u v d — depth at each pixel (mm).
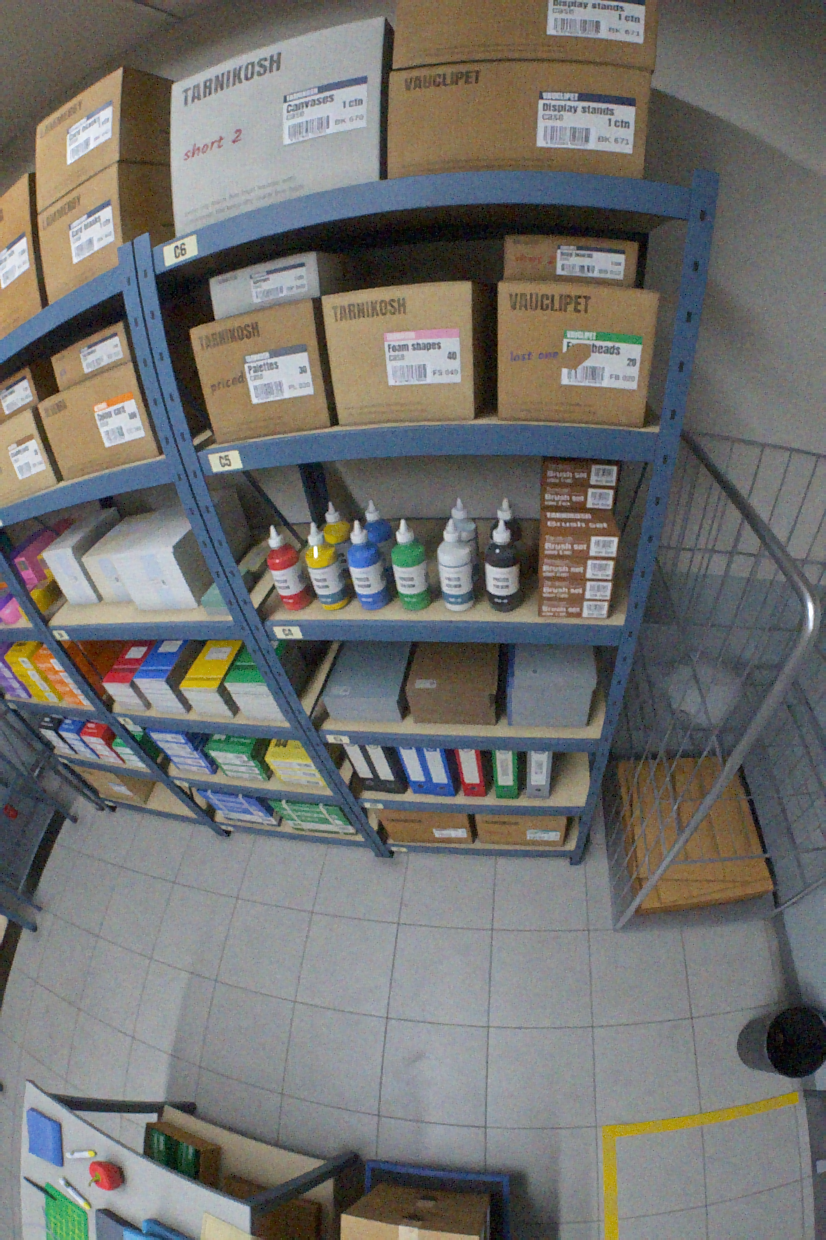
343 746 1333
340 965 1533
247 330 512
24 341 365
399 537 849
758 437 1095
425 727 1247
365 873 1830
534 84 295
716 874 1615
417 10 175
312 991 1438
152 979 1302
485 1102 1215
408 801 1520
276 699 1099
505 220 672
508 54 254
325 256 506
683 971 1593
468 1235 585
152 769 1422
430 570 1072
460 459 1156
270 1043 1253
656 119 527
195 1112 954
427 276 807
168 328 578
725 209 676
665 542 1349
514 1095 1241
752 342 910
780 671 570
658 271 804
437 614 955
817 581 1439
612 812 1940
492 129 349
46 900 1370
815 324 852
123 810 1848
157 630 916
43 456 571
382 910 1721
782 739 1841
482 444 665
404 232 711
